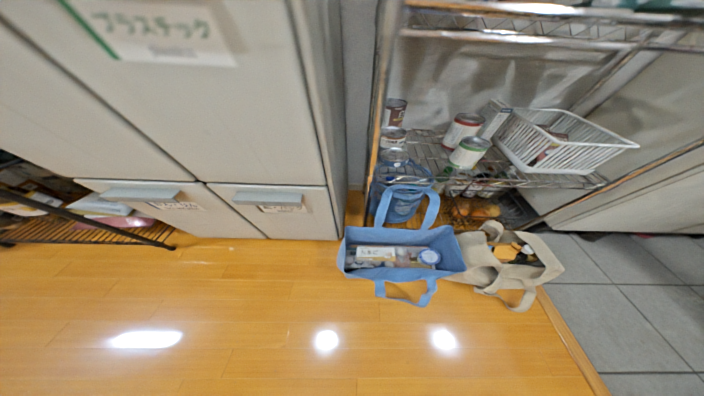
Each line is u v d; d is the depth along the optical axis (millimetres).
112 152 320
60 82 220
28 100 239
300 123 266
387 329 565
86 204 612
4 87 225
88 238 729
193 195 442
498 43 452
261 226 608
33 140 298
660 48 223
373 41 450
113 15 168
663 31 401
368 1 391
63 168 358
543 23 419
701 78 404
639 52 465
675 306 656
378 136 334
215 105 244
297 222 578
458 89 547
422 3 191
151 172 367
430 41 449
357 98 573
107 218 635
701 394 497
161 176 378
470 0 389
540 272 552
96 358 488
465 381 492
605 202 552
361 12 406
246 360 500
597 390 490
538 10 195
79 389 448
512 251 550
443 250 659
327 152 339
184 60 199
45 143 303
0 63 203
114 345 508
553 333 580
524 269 584
